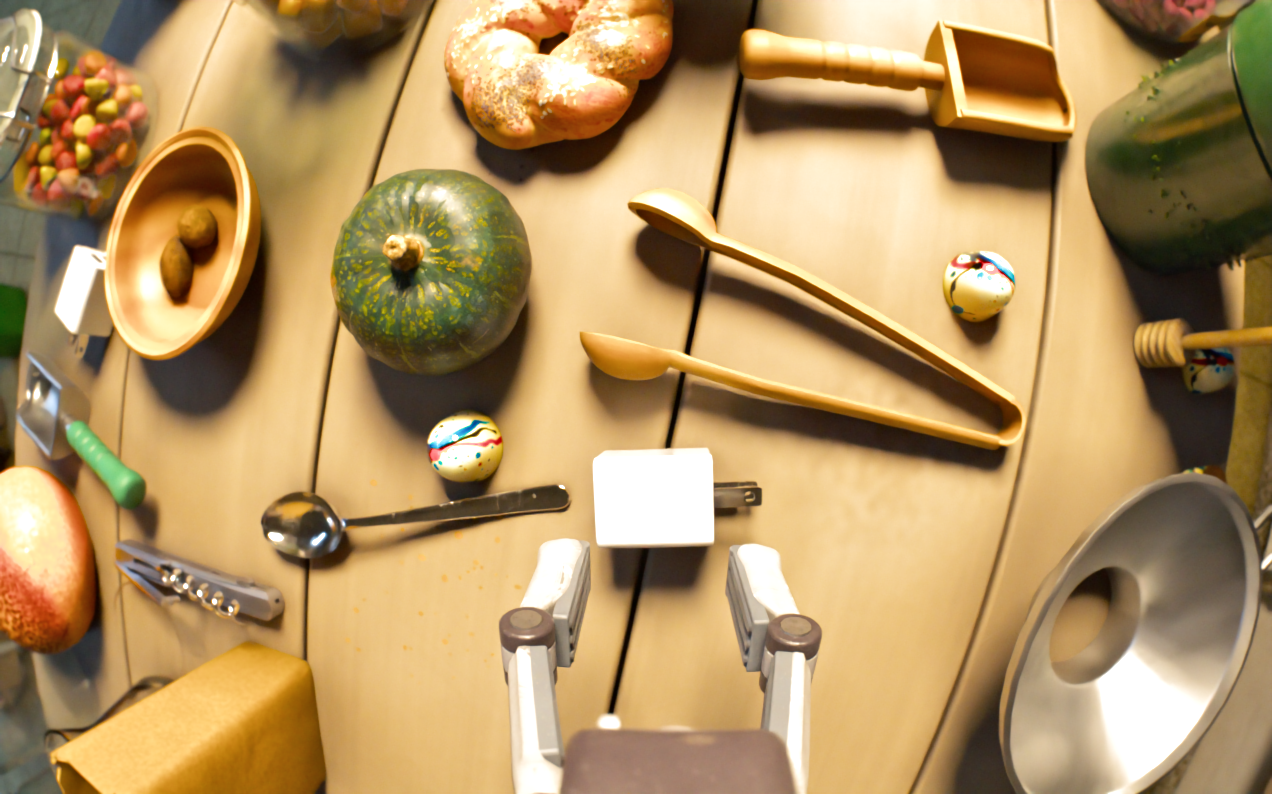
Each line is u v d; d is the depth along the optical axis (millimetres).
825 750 217
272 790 181
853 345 215
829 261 215
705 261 461
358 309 176
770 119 215
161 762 128
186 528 232
